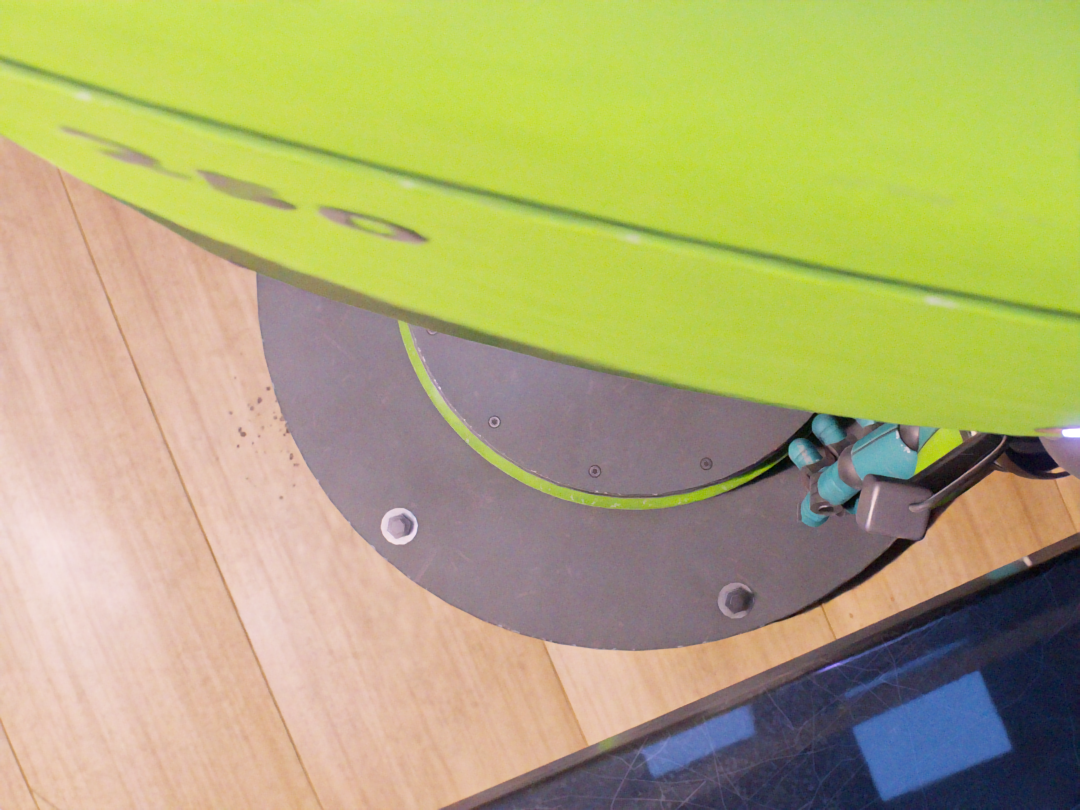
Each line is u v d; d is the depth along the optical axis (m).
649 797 0.561
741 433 1.297
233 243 0.277
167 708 1.404
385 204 0.158
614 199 0.133
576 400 1.291
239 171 0.163
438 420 1.378
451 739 1.416
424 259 0.203
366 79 0.117
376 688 1.415
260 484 1.417
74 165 0.227
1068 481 1.454
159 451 1.413
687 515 1.386
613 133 0.117
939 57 0.108
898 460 0.905
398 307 0.312
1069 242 0.120
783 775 0.564
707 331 0.213
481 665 1.420
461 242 0.174
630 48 0.110
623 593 1.380
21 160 1.417
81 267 1.416
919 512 0.780
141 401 1.414
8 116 0.182
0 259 1.412
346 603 1.416
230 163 0.159
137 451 1.412
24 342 1.411
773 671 0.582
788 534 1.390
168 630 1.407
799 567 1.389
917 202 0.118
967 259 0.128
